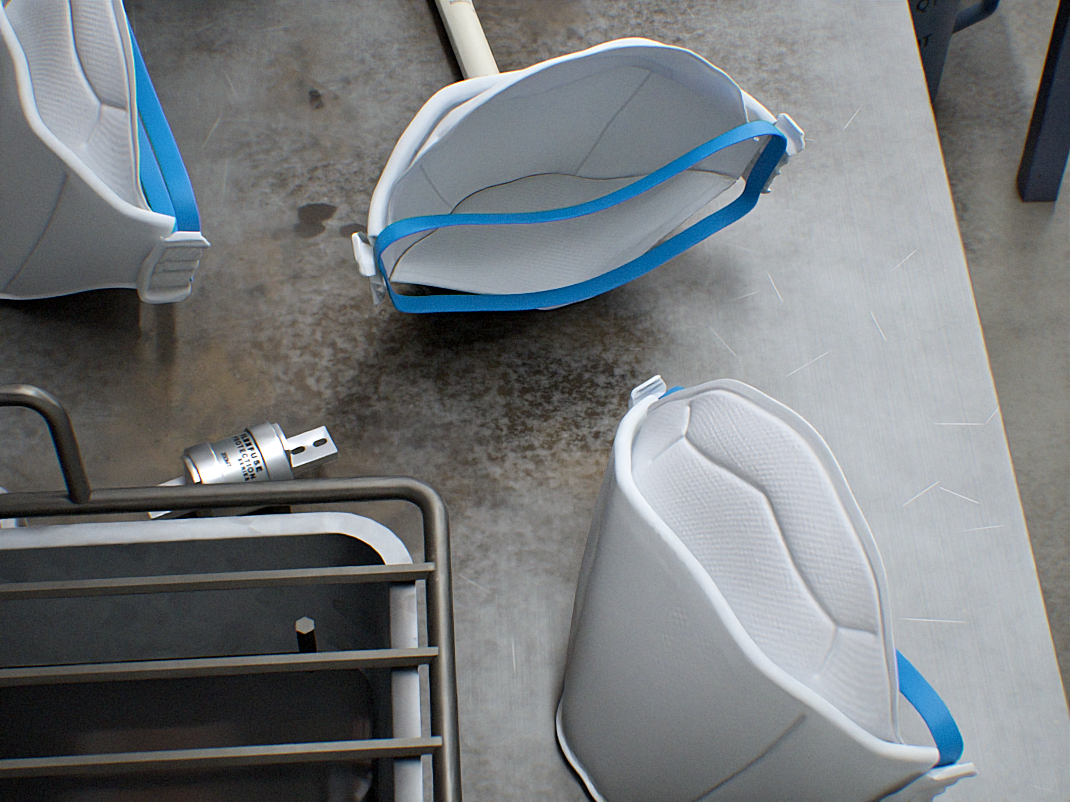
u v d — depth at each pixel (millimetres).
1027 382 1923
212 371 802
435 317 820
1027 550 754
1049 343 1952
